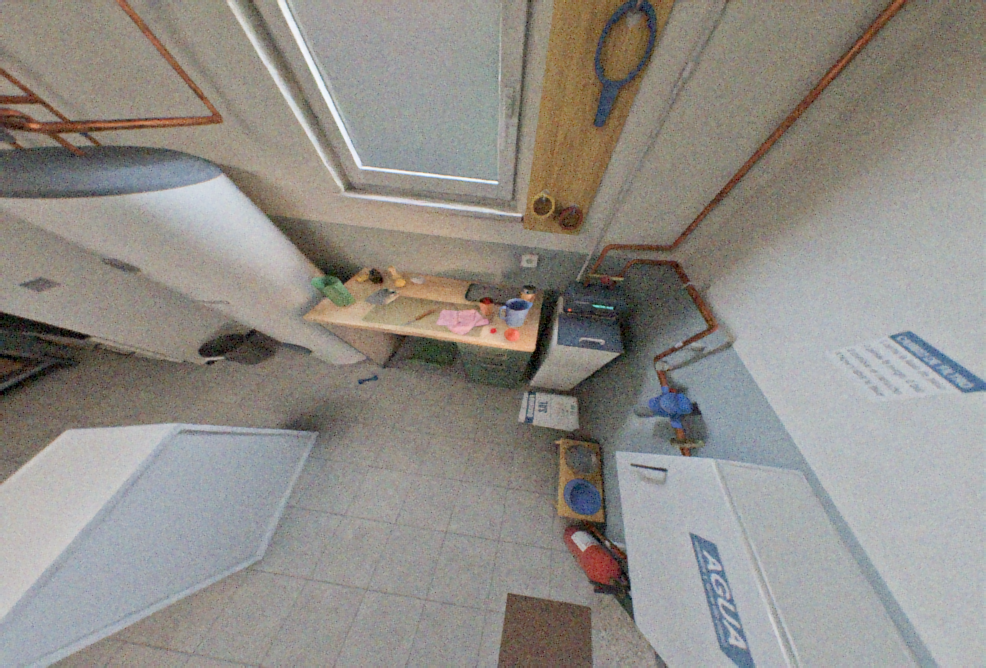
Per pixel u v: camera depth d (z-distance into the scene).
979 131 0.359
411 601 0.993
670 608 0.483
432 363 1.662
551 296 1.365
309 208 1.023
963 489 0.307
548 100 0.593
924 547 0.324
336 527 1.139
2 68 0.666
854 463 0.404
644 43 0.493
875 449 0.385
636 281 1.158
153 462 0.743
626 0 0.450
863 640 0.318
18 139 0.911
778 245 0.622
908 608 0.325
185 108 0.734
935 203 0.384
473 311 1.134
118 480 0.674
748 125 0.594
